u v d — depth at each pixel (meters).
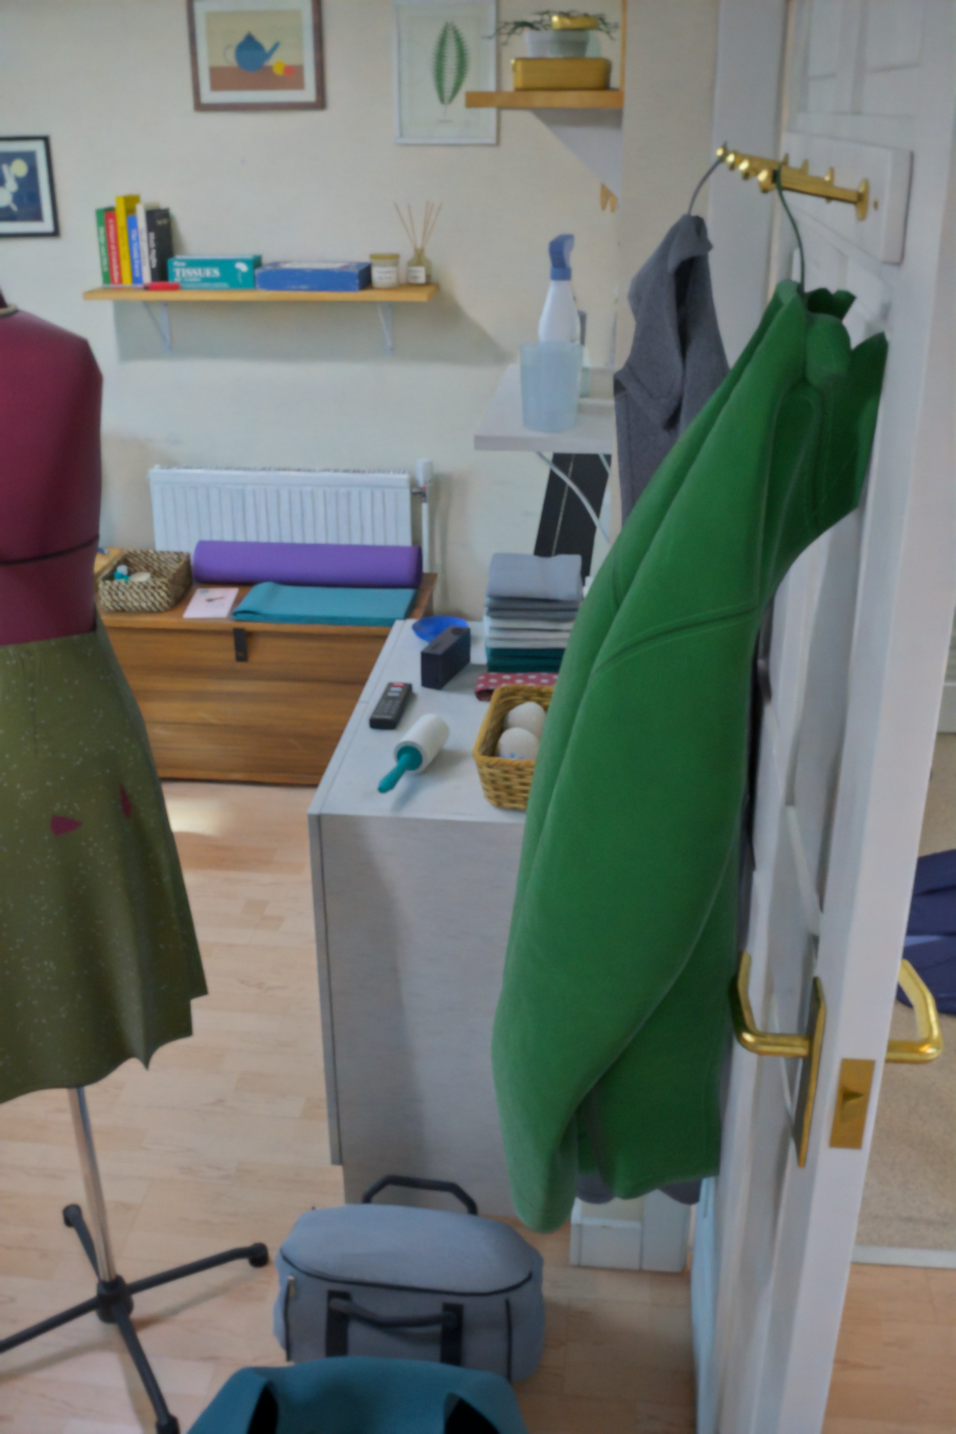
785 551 0.959
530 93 1.498
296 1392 1.655
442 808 1.961
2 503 1.374
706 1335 1.772
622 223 1.498
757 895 1.466
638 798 0.953
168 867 1.639
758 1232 1.303
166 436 3.812
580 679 1.014
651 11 1.406
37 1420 1.875
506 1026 1.092
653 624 0.918
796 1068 1.088
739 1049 1.572
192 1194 2.282
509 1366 1.884
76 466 1.415
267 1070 2.580
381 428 3.736
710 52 1.416
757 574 0.903
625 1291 2.091
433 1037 2.096
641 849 0.964
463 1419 1.782
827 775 1.020
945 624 0.784
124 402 3.783
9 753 1.506
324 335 3.646
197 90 3.400
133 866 1.609
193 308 3.653
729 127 1.431
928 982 2.800
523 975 1.055
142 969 1.643
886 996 0.894
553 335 2.005
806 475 0.916
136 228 3.433
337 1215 1.972
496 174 3.427
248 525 3.812
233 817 3.495
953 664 3.845
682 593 0.907
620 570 0.979
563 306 2.002
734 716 0.930
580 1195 1.743
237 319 3.653
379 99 3.382
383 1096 2.157
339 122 3.415
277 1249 2.171
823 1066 0.957
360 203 3.493
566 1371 1.956
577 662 1.015
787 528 0.946
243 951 2.944
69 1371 1.952
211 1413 1.632
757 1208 1.321
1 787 1.512
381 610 3.441
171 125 3.460
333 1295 1.886
